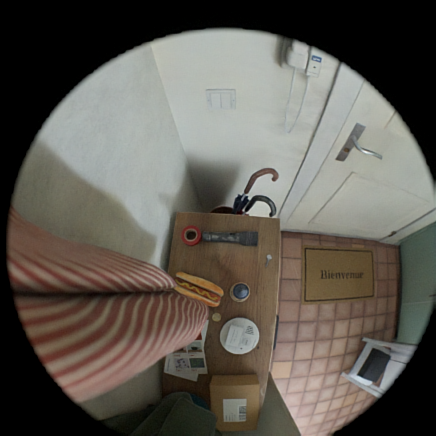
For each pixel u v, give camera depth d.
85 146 0.212
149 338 0.131
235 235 0.599
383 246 1.443
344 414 1.031
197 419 0.305
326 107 0.405
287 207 1.099
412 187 0.611
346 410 1.045
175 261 0.624
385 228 1.169
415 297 1.002
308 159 0.667
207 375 0.527
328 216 1.158
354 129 0.457
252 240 0.586
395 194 0.724
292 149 0.648
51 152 0.146
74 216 0.223
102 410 0.212
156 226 0.551
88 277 0.110
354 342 1.254
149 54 0.260
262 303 0.580
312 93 0.380
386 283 1.355
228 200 1.125
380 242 1.455
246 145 0.666
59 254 0.095
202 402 0.485
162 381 0.522
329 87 0.336
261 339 0.551
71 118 0.157
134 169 0.383
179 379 0.525
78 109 0.162
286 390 1.198
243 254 0.620
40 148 0.123
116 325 0.107
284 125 0.498
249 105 0.477
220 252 0.624
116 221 0.344
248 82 0.389
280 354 1.290
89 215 0.259
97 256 0.156
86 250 0.154
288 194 0.959
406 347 0.659
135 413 0.312
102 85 0.185
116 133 0.282
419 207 0.739
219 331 0.564
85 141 0.208
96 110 0.203
